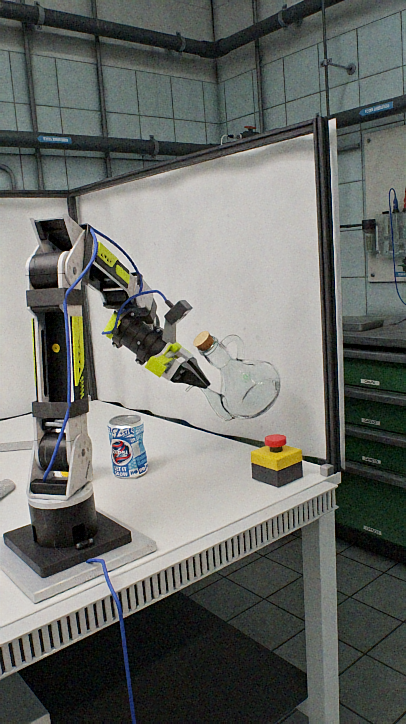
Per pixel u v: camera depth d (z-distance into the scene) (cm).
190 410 145.6
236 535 88.2
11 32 224.8
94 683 126.0
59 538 80.4
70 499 80.3
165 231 142.9
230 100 287.9
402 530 197.5
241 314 126.3
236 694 119.8
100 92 249.3
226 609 188.6
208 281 130.9
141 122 266.5
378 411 197.0
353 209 244.7
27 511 101.1
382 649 163.4
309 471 109.9
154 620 147.3
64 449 81.8
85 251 85.1
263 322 122.7
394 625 173.5
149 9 263.8
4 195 156.0
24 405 169.2
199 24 282.8
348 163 242.5
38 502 80.0
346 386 205.6
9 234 161.9
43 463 83.1
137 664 131.3
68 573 76.7
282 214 111.4
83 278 85.0
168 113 275.5
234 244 123.8
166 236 142.9
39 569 76.0
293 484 104.4
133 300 103.8
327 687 114.8
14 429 153.7
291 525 96.4
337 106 241.6
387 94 223.3
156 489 106.9
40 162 234.6
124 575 78.7
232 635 139.2
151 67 267.6
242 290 124.8
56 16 223.6
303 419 117.0
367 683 150.8
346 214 247.8
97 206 164.6
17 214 163.3
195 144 274.2
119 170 261.5
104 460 124.6
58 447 79.7
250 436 131.7
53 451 82.2
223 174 122.1
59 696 122.6
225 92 289.6
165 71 272.7
